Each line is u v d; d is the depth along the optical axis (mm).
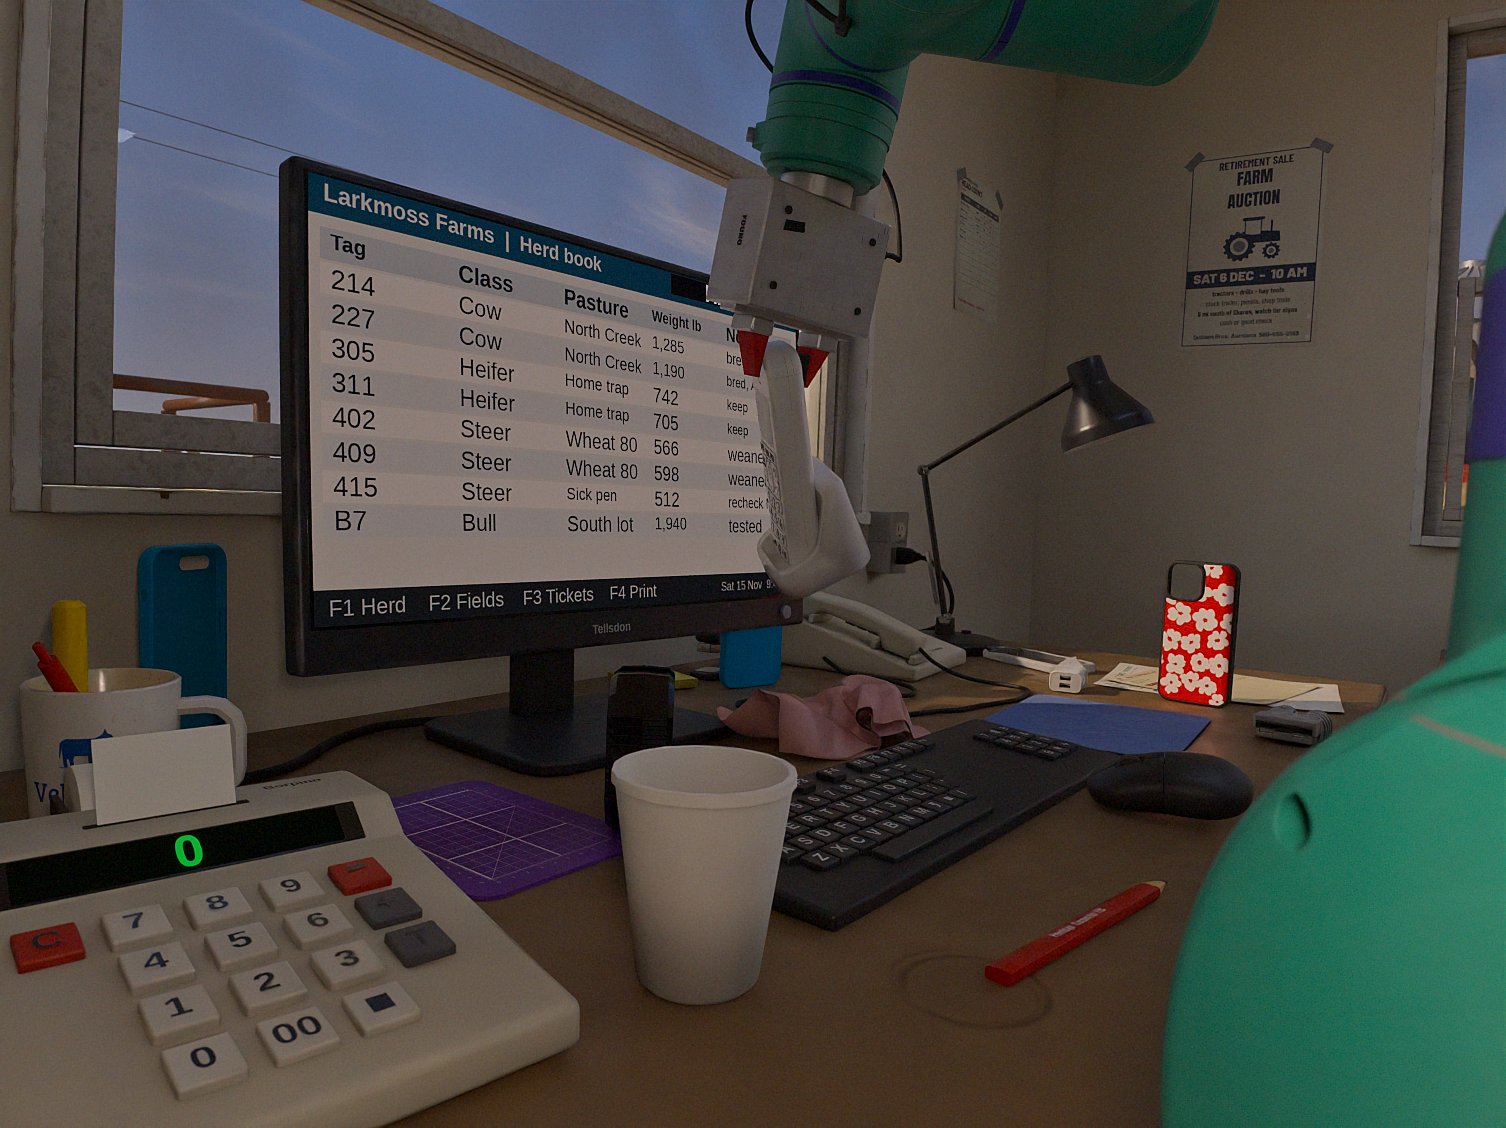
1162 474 2145
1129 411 1343
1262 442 2018
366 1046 312
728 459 931
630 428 835
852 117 675
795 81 678
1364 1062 121
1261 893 142
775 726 858
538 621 764
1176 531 2131
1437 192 1801
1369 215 1878
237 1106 277
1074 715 995
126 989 317
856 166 688
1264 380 2011
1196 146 2073
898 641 1196
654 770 439
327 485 632
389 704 952
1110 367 2207
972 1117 326
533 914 477
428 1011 334
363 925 377
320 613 629
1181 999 160
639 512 843
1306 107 1937
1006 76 2023
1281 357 1989
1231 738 927
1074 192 2241
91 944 336
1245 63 2004
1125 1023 391
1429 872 113
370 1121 297
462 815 615
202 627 730
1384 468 1882
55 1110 262
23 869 356
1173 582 2139
